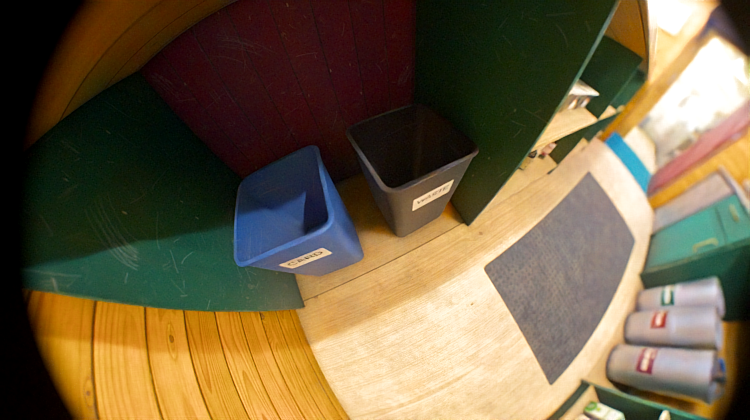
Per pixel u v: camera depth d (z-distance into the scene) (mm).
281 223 627
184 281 199
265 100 415
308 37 322
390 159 727
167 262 171
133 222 109
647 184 972
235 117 391
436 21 335
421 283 723
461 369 550
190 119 281
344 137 730
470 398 482
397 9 339
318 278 736
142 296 93
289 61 357
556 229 796
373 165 703
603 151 1147
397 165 783
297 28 283
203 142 366
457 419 436
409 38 450
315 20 286
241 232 381
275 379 323
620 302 548
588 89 407
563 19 111
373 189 636
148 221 145
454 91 474
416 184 405
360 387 524
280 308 509
